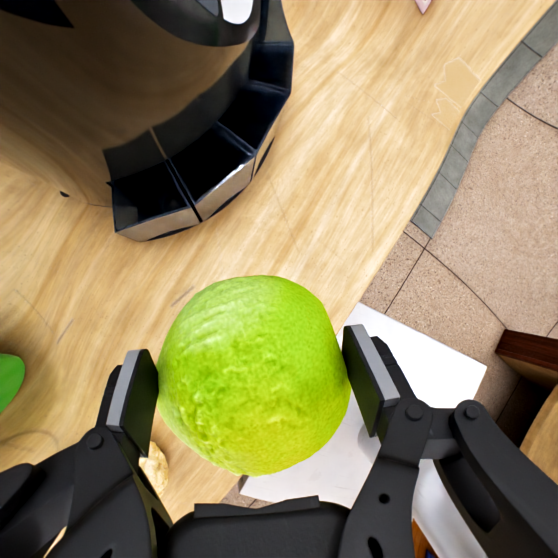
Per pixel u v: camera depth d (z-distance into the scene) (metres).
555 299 1.451
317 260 0.336
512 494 0.062
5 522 0.070
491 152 1.370
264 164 0.325
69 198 0.292
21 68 0.104
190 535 0.058
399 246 1.280
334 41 0.336
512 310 1.403
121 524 0.056
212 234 0.318
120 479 0.067
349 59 0.339
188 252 0.314
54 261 0.290
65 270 0.293
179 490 0.315
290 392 0.102
